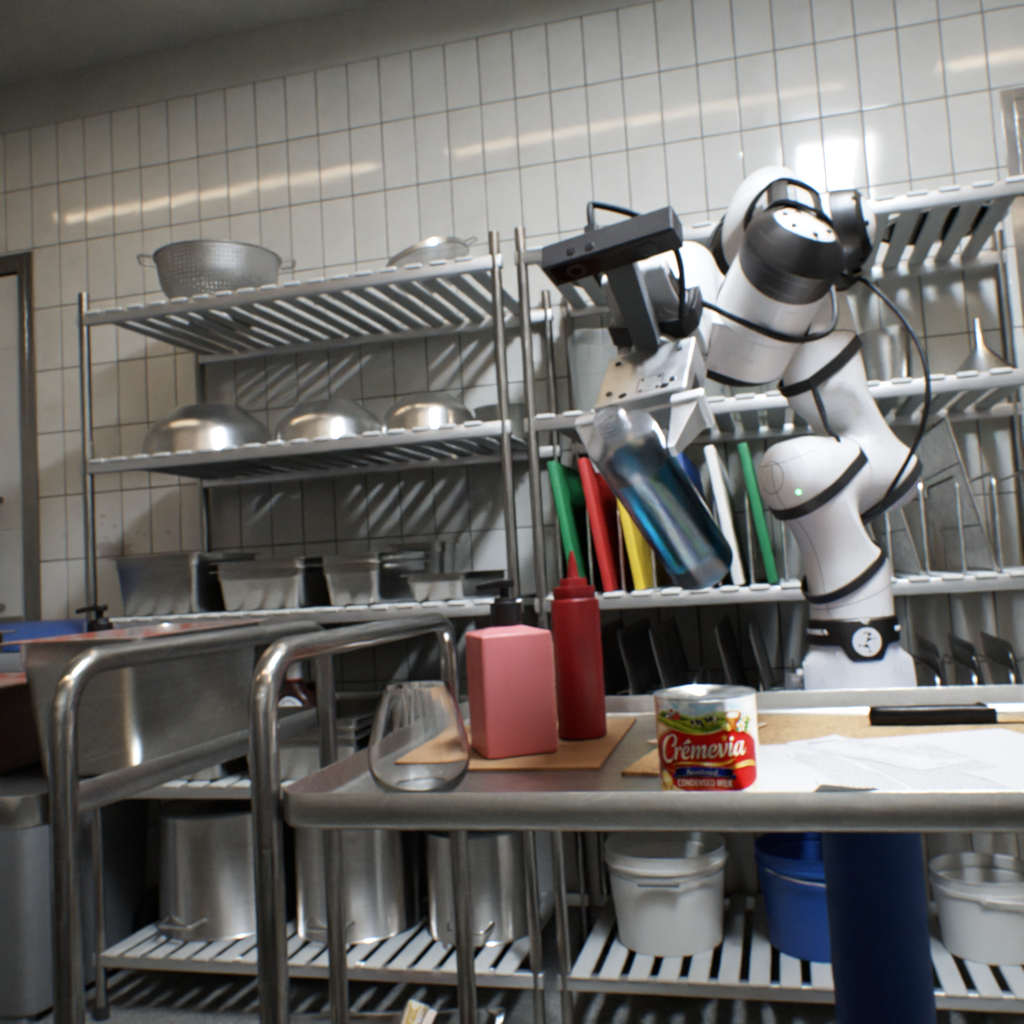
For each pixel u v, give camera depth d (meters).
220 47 3.120
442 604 2.223
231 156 3.086
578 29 2.820
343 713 2.815
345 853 2.367
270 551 2.969
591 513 2.175
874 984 1.266
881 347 2.152
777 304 0.950
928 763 0.865
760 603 2.595
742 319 0.959
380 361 2.914
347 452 2.560
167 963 2.344
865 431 1.354
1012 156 2.497
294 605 2.367
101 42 3.114
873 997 1.266
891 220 2.205
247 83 3.087
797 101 2.649
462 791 0.889
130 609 2.485
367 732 2.337
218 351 2.975
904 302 2.548
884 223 2.171
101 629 1.352
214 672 1.210
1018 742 0.934
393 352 2.908
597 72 2.797
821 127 2.631
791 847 2.327
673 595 2.092
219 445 2.510
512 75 2.863
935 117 2.556
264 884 0.810
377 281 2.312
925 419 1.227
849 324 1.367
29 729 1.135
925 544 2.029
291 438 2.443
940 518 2.420
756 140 2.671
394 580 2.379
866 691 1.202
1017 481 2.412
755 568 2.503
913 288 2.544
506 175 2.849
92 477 2.492
